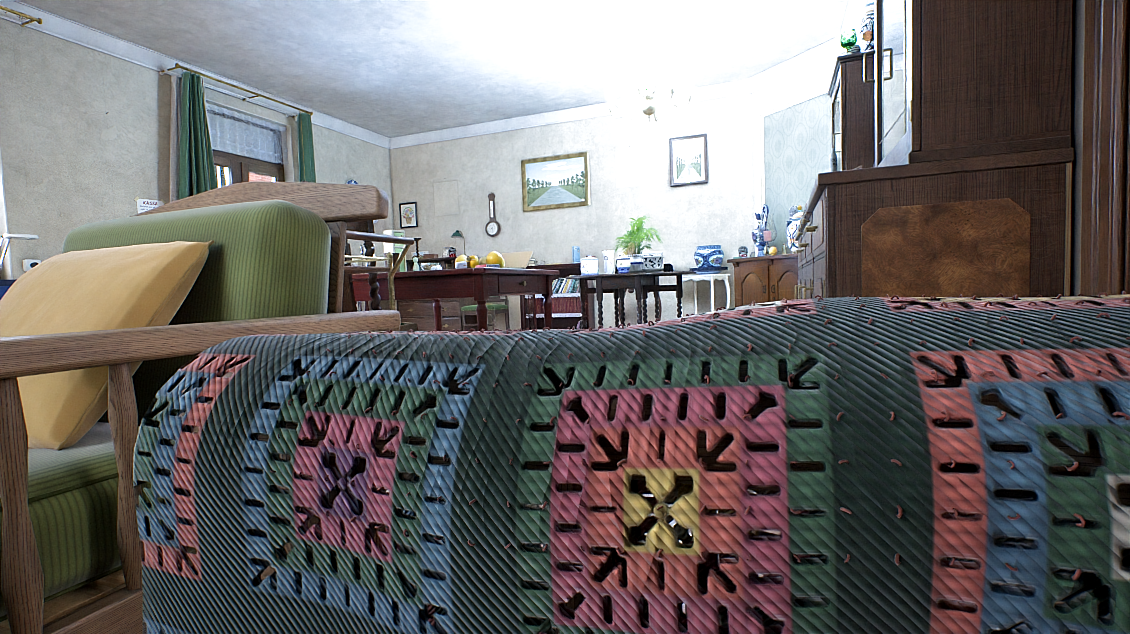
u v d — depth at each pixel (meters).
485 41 4.532
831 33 4.627
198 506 0.197
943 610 0.128
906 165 1.314
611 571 0.153
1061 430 0.121
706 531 0.139
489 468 0.161
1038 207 1.233
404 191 7.290
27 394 0.733
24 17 3.754
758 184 5.672
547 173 6.538
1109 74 1.069
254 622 0.196
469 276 2.262
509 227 6.773
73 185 4.034
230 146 5.433
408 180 7.256
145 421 0.211
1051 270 1.233
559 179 6.489
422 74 5.165
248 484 0.190
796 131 5.224
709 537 0.139
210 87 5.014
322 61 4.798
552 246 6.586
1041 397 0.126
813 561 0.136
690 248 6.006
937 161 1.292
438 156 7.067
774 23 4.408
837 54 4.794
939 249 1.305
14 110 3.727
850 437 0.133
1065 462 0.118
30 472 0.640
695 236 5.978
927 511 0.125
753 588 0.136
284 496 0.187
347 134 6.609
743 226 5.794
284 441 0.188
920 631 0.131
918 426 0.129
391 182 7.354
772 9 4.179
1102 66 1.090
